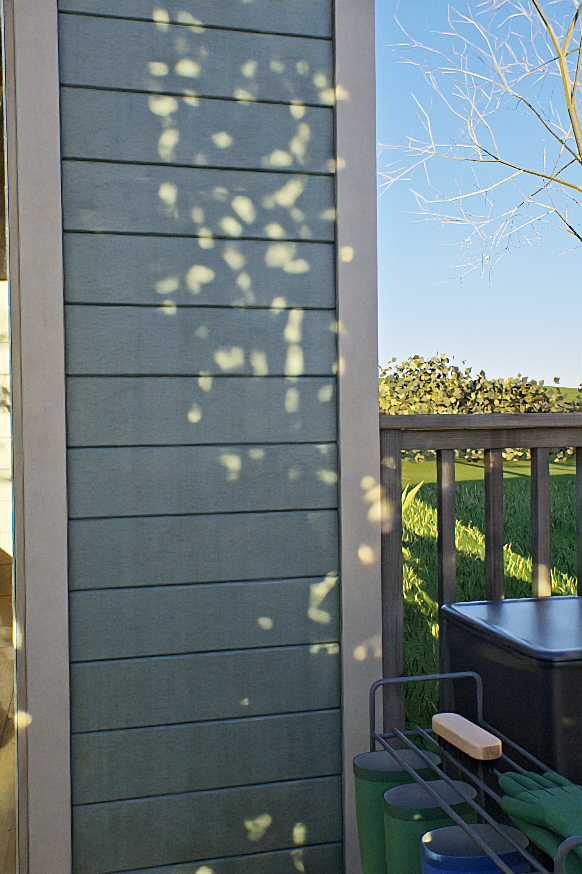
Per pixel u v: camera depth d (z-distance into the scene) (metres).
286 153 1.802
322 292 1.824
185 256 1.754
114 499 1.725
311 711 1.832
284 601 1.811
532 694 1.464
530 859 1.034
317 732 1.831
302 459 1.818
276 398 1.803
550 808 1.049
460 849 1.167
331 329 1.829
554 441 1.971
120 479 1.727
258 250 1.790
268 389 1.798
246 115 1.781
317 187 1.819
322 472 1.828
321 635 1.831
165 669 1.753
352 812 1.832
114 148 1.718
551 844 1.027
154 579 1.746
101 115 1.712
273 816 1.810
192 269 1.757
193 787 1.769
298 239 1.811
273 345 1.799
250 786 1.801
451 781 1.255
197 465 1.764
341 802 1.846
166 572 1.751
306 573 1.822
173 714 1.758
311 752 1.829
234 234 1.777
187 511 1.760
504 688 1.562
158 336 1.742
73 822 1.714
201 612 1.769
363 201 1.824
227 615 1.782
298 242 1.813
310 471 1.822
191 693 1.766
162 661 1.751
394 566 1.868
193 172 1.756
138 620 1.738
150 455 1.741
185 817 1.766
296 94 1.806
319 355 1.823
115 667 1.729
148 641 1.744
